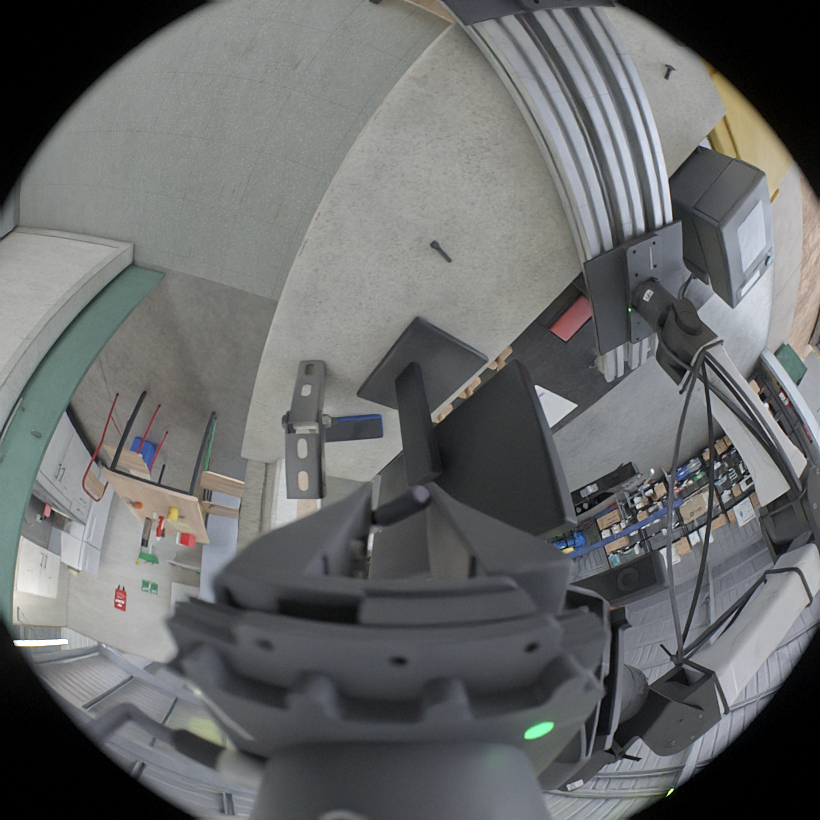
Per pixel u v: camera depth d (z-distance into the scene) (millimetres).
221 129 587
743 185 118
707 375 208
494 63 126
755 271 215
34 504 1027
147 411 1743
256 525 632
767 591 79
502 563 53
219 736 1661
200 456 1641
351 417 547
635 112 123
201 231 926
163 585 2460
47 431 389
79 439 1625
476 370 475
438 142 212
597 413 2589
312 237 284
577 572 7701
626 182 204
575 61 94
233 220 939
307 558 53
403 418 410
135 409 1463
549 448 236
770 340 1876
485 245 317
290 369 438
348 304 365
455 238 308
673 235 241
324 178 896
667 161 182
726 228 177
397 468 462
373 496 3385
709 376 205
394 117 185
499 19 69
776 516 114
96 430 1773
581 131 180
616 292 327
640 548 6142
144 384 1531
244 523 616
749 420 152
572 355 601
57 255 471
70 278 519
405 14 306
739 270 225
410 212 277
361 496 102
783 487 107
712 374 201
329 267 319
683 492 5391
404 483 419
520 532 68
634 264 278
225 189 813
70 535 1466
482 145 215
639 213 231
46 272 416
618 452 3558
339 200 254
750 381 2473
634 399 2492
